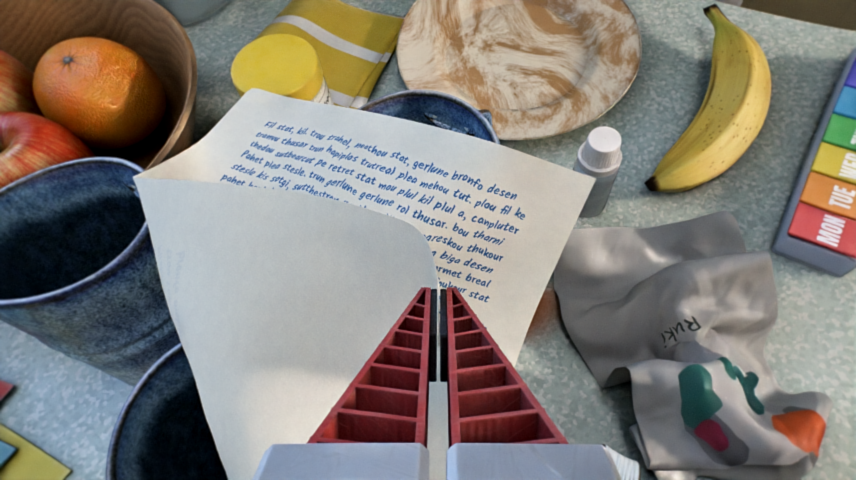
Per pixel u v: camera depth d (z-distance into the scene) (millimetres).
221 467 310
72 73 389
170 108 457
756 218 404
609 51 463
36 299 262
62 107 391
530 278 291
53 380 383
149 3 429
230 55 506
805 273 384
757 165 423
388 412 125
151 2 428
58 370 386
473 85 468
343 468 94
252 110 337
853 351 360
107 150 457
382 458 96
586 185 277
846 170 388
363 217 197
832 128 403
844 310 372
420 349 151
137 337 308
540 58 477
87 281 266
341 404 118
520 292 294
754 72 414
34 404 377
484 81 469
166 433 269
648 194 418
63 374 384
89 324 285
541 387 360
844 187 382
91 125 399
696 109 449
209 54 508
